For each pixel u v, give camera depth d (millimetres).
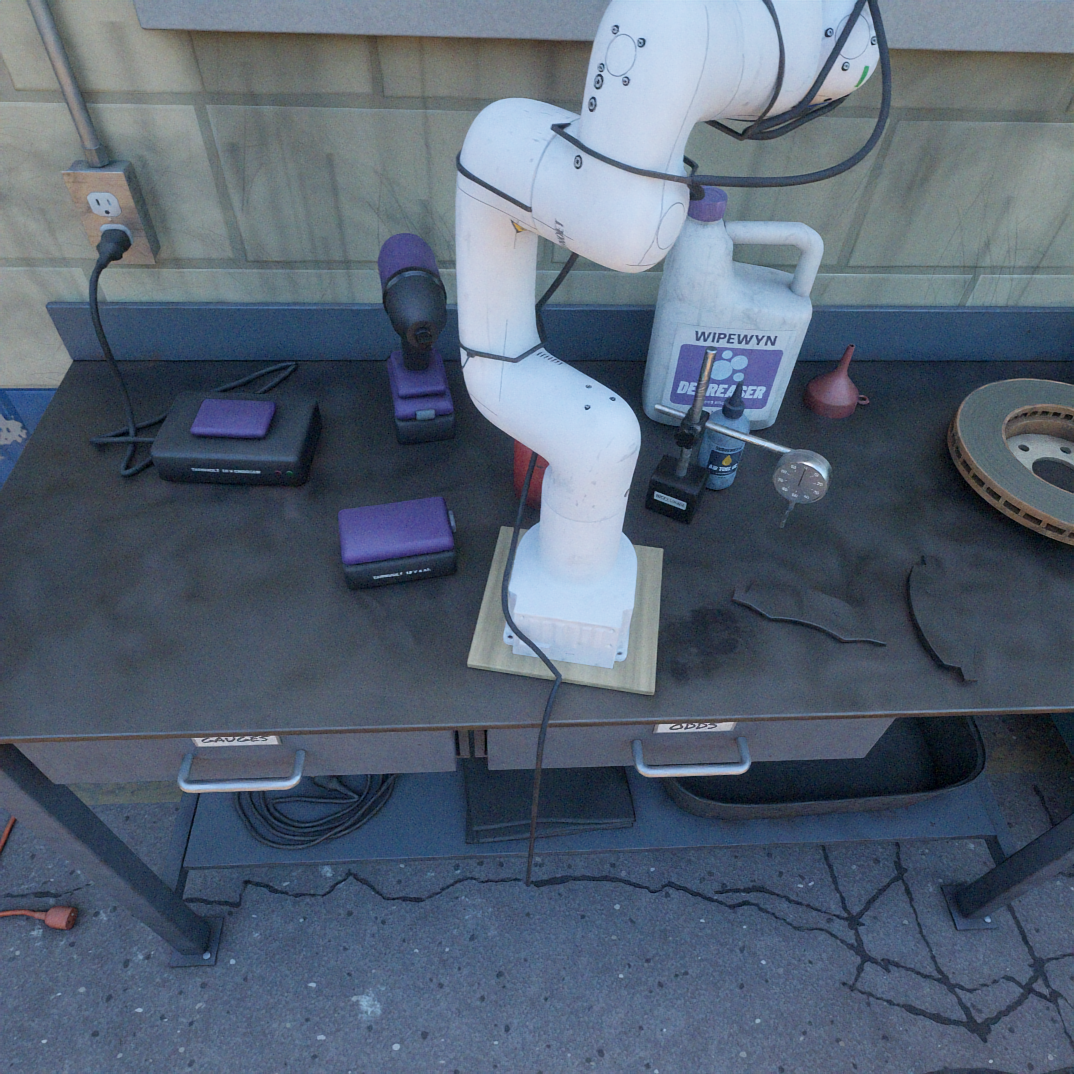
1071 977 1433
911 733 1499
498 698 780
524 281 633
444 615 844
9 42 826
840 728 873
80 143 907
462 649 816
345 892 1482
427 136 920
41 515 916
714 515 958
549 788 1393
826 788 1419
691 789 1408
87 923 1430
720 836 1359
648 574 879
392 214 989
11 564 867
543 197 507
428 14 801
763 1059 1331
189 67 853
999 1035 1368
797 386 1134
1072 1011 1397
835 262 1073
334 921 1448
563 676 788
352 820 1340
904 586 895
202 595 849
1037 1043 1362
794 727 865
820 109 620
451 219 998
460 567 888
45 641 803
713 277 898
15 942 1405
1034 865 1290
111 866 1056
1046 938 1476
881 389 1137
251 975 1385
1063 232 1056
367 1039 1328
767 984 1407
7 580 852
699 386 823
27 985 1361
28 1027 1321
